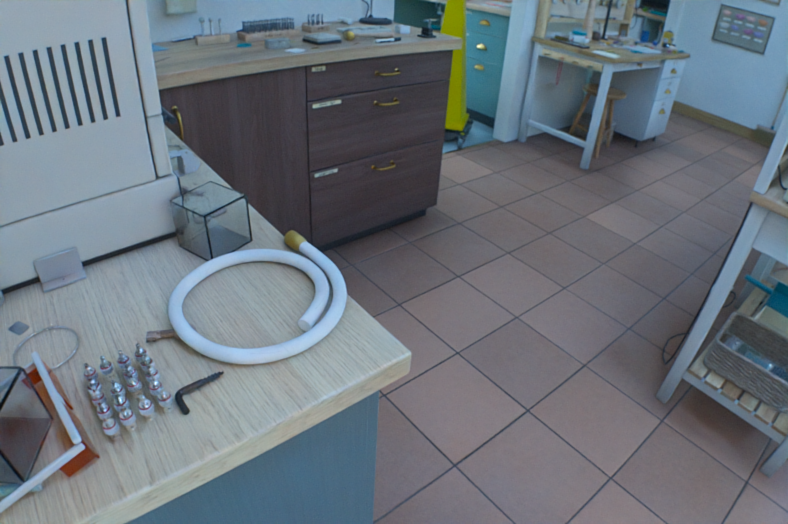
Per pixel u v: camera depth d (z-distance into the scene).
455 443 1.429
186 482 0.415
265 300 0.606
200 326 0.560
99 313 0.565
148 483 0.392
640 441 1.445
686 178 3.248
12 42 0.450
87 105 0.537
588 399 1.586
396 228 2.426
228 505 0.506
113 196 0.614
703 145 3.921
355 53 1.712
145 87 0.573
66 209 0.580
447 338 1.804
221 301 0.599
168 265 0.654
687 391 1.624
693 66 4.460
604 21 3.414
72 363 0.495
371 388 0.531
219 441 0.435
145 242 0.687
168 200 0.669
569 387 1.628
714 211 2.845
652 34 5.005
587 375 1.677
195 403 0.469
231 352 0.507
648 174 3.239
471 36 3.531
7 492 0.355
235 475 0.488
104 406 0.426
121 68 0.543
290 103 1.682
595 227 2.558
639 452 1.411
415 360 1.704
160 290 0.609
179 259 0.667
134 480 0.392
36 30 0.460
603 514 1.242
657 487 1.308
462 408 1.540
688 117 4.638
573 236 2.464
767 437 1.447
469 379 1.643
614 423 1.504
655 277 2.201
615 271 2.224
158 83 1.338
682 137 4.043
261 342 0.546
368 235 2.357
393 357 0.539
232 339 0.546
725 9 3.993
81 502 0.368
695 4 4.207
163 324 0.558
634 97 3.518
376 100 1.912
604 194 2.908
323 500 0.634
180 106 1.440
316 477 0.592
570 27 3.351
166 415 0.453
